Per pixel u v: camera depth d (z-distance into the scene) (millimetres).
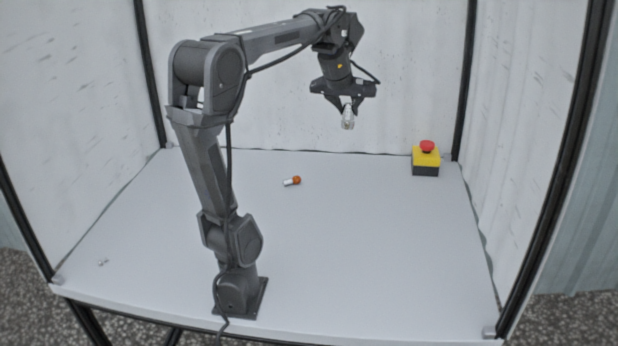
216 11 966
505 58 679
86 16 784
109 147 938
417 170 995
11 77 588
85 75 817
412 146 1031
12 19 566
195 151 494
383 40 949
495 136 750
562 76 444
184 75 477
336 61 717
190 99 504
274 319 642
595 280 1463
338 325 627
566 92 437
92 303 692
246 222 584
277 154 1127
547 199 439
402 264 741
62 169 756
